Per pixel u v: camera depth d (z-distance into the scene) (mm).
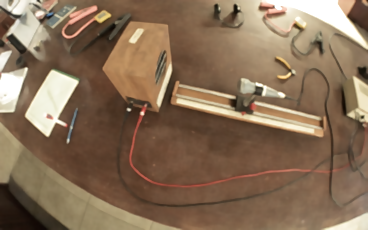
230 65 580
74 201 1148
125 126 528
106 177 453
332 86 450
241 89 374
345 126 352
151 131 508
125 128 524
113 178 449
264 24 664
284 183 349
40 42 833
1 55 928
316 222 223
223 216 347
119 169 462
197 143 470
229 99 496
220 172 416
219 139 464
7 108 632
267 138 433
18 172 1310
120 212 1083
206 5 771
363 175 198
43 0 1244
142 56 365
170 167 447
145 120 528
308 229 223
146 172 449
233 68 572
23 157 1401
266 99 495
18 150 1449
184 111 524
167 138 491
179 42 665
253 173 393
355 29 1585
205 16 728
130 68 354
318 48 554
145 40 388
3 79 611
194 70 591
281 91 497
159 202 399
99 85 620
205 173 423
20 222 780
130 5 855
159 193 413
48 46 812
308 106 445
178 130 498
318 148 363
